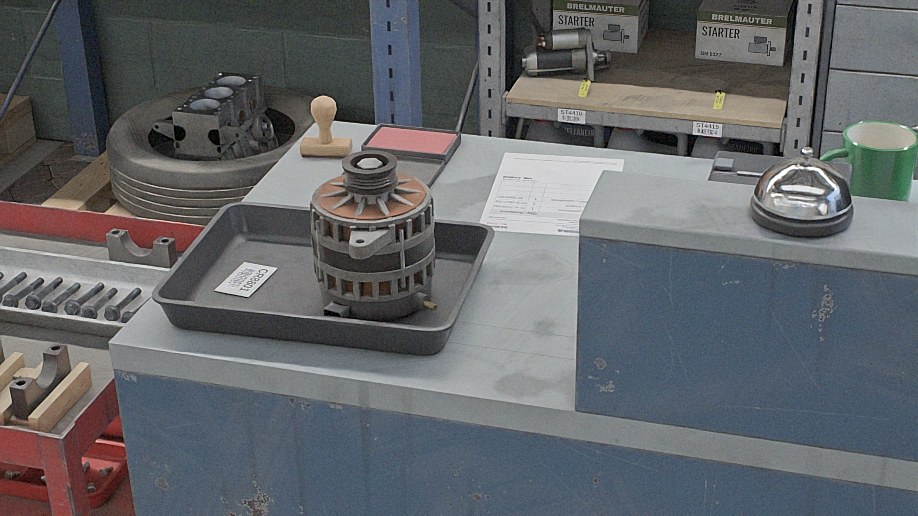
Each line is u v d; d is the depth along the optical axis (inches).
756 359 50.23
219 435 58.65
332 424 56.77
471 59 153.46
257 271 62.44
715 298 49.58
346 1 154.38
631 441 53.24
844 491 51.70
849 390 49.78
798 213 47.67
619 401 52.58
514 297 60.57
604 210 49.99
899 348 48.53
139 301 76.03
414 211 57.02
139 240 81.25
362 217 56.48
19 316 73.74
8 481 82.93
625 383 52.16
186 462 59.83
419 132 73.98
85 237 82.21
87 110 165.63
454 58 153.95
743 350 50.21
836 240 47.84
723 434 52.00
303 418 57.03
